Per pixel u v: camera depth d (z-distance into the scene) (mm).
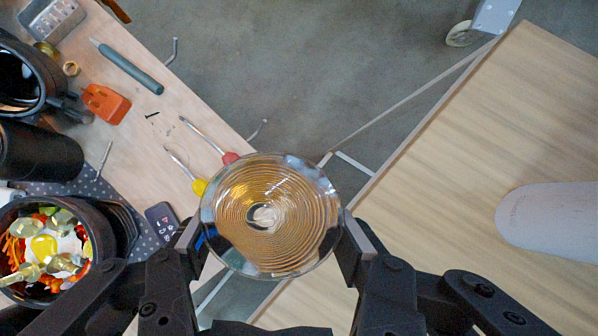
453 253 272
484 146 263
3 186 366
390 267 67
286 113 1099
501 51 257
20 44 262
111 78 352
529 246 244
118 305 78
